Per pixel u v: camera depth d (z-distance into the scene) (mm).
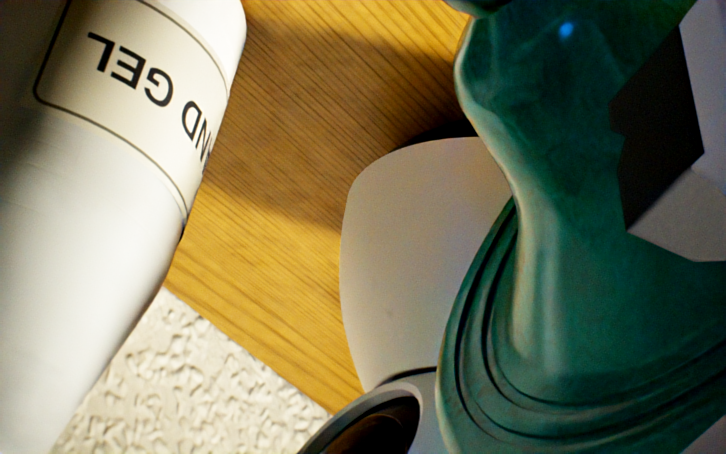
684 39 142
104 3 307
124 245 297
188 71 313
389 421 321
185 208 314
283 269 421
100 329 296
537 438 237
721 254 141
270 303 437
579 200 235
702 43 140
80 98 298
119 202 297
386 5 326
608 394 231
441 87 343
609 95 229
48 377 288
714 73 136
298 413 500
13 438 285
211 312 450
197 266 430
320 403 481
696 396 216
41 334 287
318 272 418
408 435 312
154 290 309
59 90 297
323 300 429
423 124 355
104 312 296
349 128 363
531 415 241
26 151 291
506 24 235
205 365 474
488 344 266
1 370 283
